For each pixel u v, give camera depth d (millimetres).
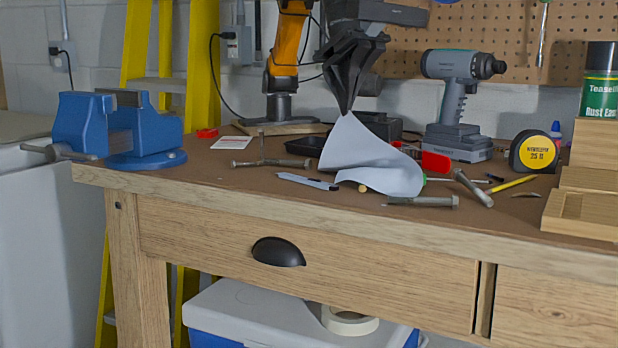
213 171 913
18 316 1403
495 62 945
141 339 1062
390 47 1292
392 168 826
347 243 797
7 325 1389
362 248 787
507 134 1232
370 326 987
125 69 1479
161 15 1536
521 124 1213
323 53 807
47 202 1436
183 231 952
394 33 1280
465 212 713
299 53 1440
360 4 688
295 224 780
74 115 826
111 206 1017
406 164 821
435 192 803
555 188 762
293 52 1198
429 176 895
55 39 1884
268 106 1313
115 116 925
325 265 824
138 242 1014
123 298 1060
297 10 1100
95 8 1760
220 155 1035
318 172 914
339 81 812
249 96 1548
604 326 650
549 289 672
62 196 1475
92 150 826
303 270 846
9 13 1970
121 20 1717
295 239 840
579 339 668
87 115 814
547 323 682
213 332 1068
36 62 1959
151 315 1071
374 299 796
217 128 1335
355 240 789
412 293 764
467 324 734
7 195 1333
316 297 864
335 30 792
